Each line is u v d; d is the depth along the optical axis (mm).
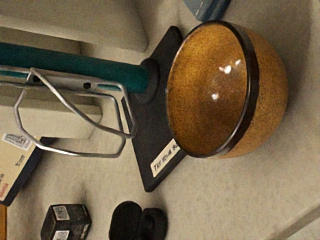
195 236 525
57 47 834
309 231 740
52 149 517
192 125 459
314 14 409
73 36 601
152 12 650
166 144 562
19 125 521
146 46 651
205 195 516
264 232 437
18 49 509
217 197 498
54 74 519
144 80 588
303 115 409
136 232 601
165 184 585
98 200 745
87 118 477
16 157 933
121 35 631
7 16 550
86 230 760
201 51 454
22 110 692
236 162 478
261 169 447
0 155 936
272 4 453
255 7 473
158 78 585
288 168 419
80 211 764
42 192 976
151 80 588
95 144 773
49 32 585
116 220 586
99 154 526
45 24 574
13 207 1149
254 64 365
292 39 428
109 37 619
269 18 455
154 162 580
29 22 565
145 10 668
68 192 855
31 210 1028
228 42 440
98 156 526
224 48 449
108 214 711
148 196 617
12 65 504
